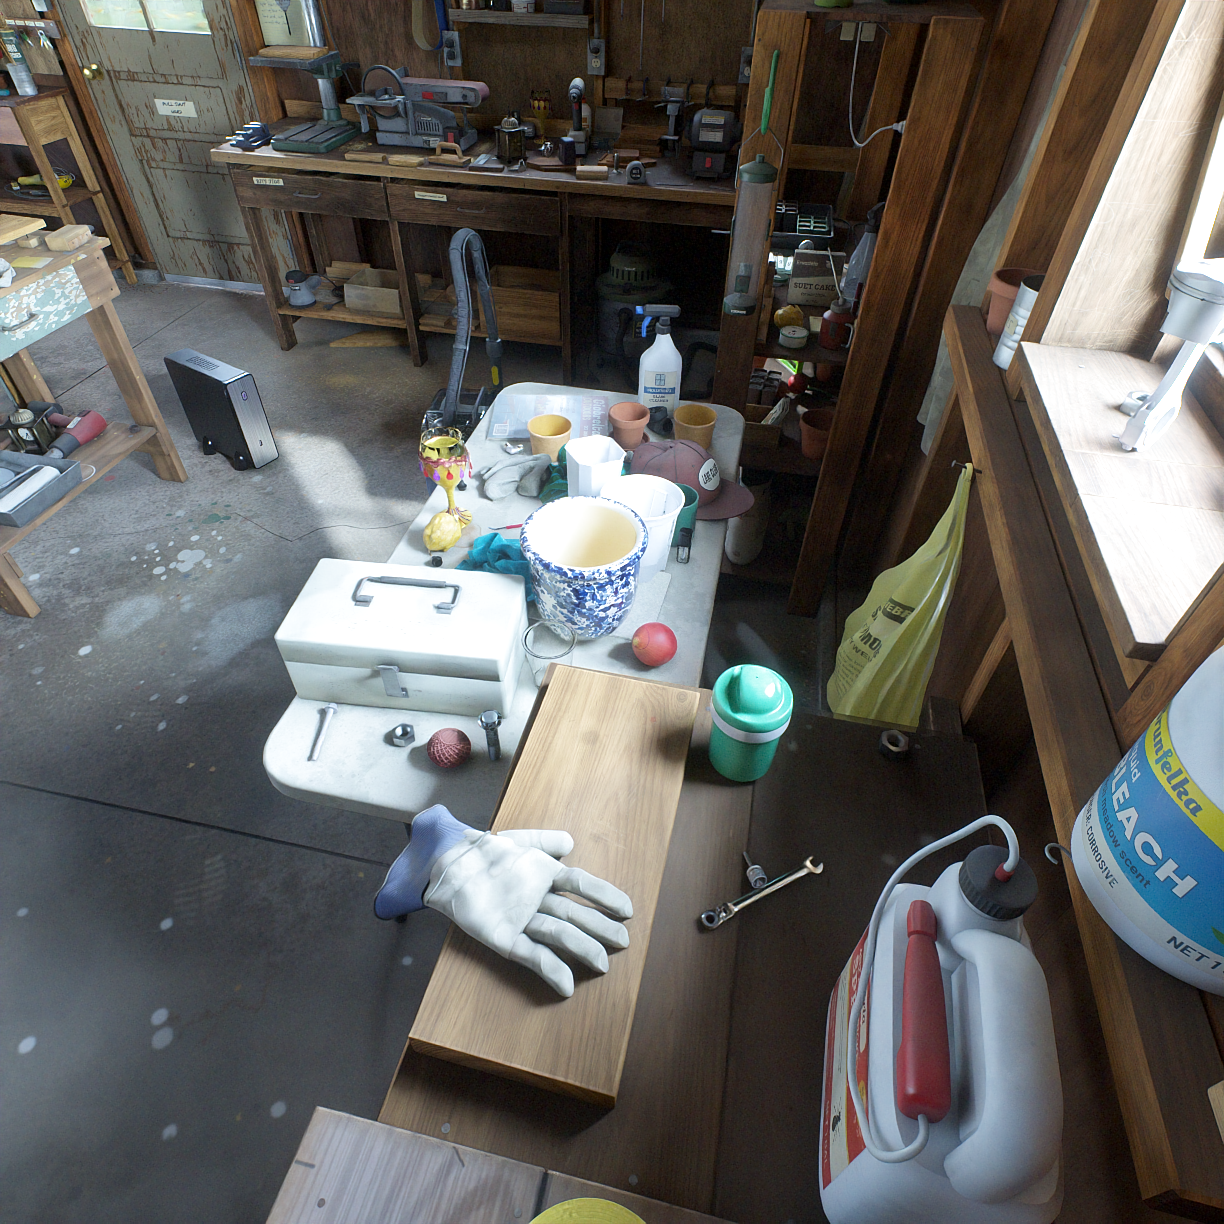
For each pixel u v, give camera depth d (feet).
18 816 6.091
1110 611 2.086
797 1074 2.224
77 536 8.633
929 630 3.340
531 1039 2.167
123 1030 4.987
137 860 5.832
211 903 5.597
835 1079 2.032
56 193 12.101
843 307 6.052
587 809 2.700
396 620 3.655
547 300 10.597
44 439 8.392
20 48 11.501
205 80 11.527
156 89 11.752
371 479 9.523
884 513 7.308
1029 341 3.279
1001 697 3.178
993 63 4.930
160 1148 4.536
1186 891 1.467
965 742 3.088
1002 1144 1.347
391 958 5.327
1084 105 3.408
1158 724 1.540
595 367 11.780
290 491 9.314
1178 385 2.472
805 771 2.976
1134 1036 1.533
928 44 4.604
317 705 3.847
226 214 12.843
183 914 5.536
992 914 1.656
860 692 3.632
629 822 2.665
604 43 9.975
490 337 8.649
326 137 10.136
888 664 3.531
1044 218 3.721
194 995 5.142
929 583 3.416
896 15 4.640
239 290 13.703
